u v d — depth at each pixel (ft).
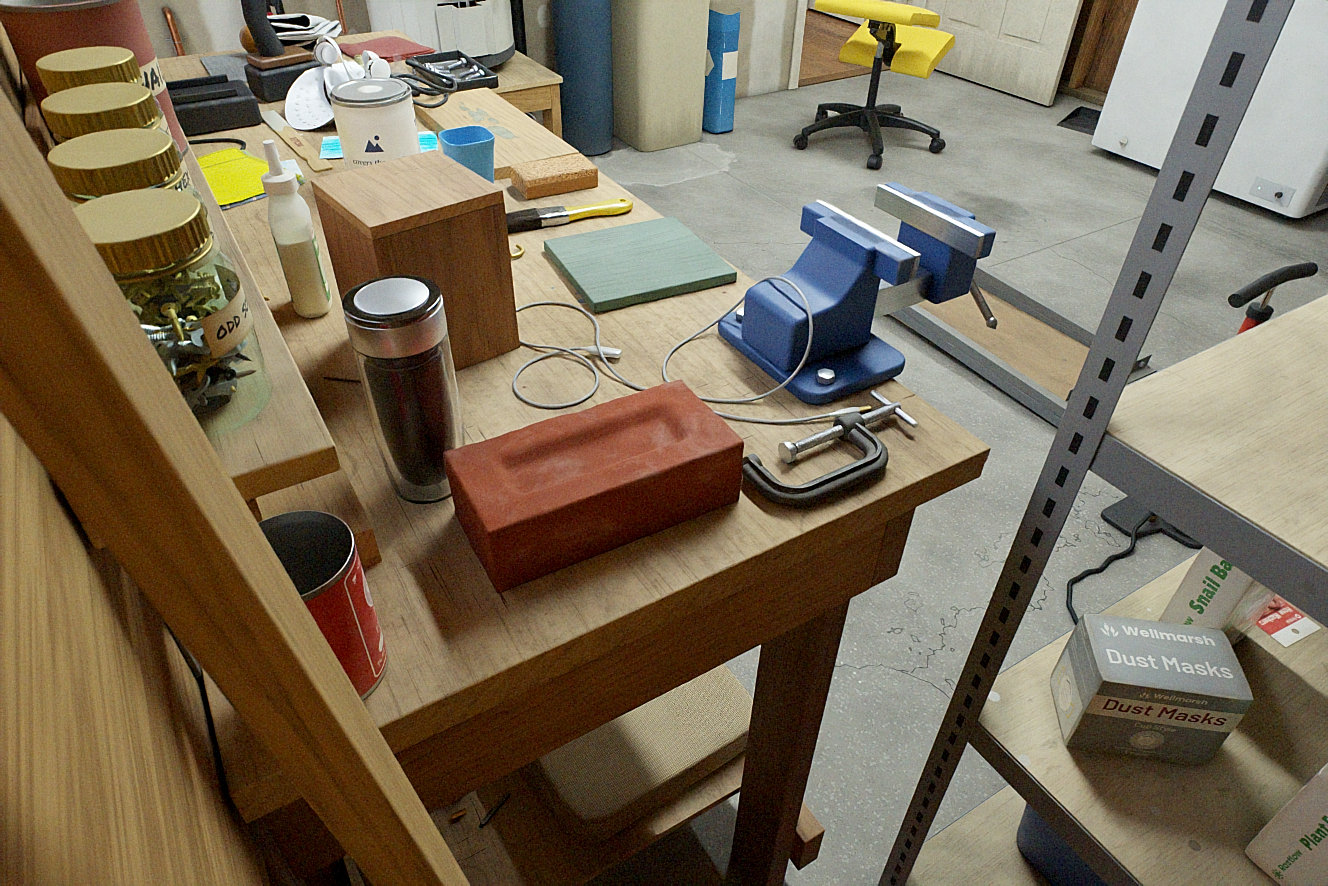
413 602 2.029
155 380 0.626
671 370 2.798
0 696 0.783
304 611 0.890
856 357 2.781
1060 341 8.290
